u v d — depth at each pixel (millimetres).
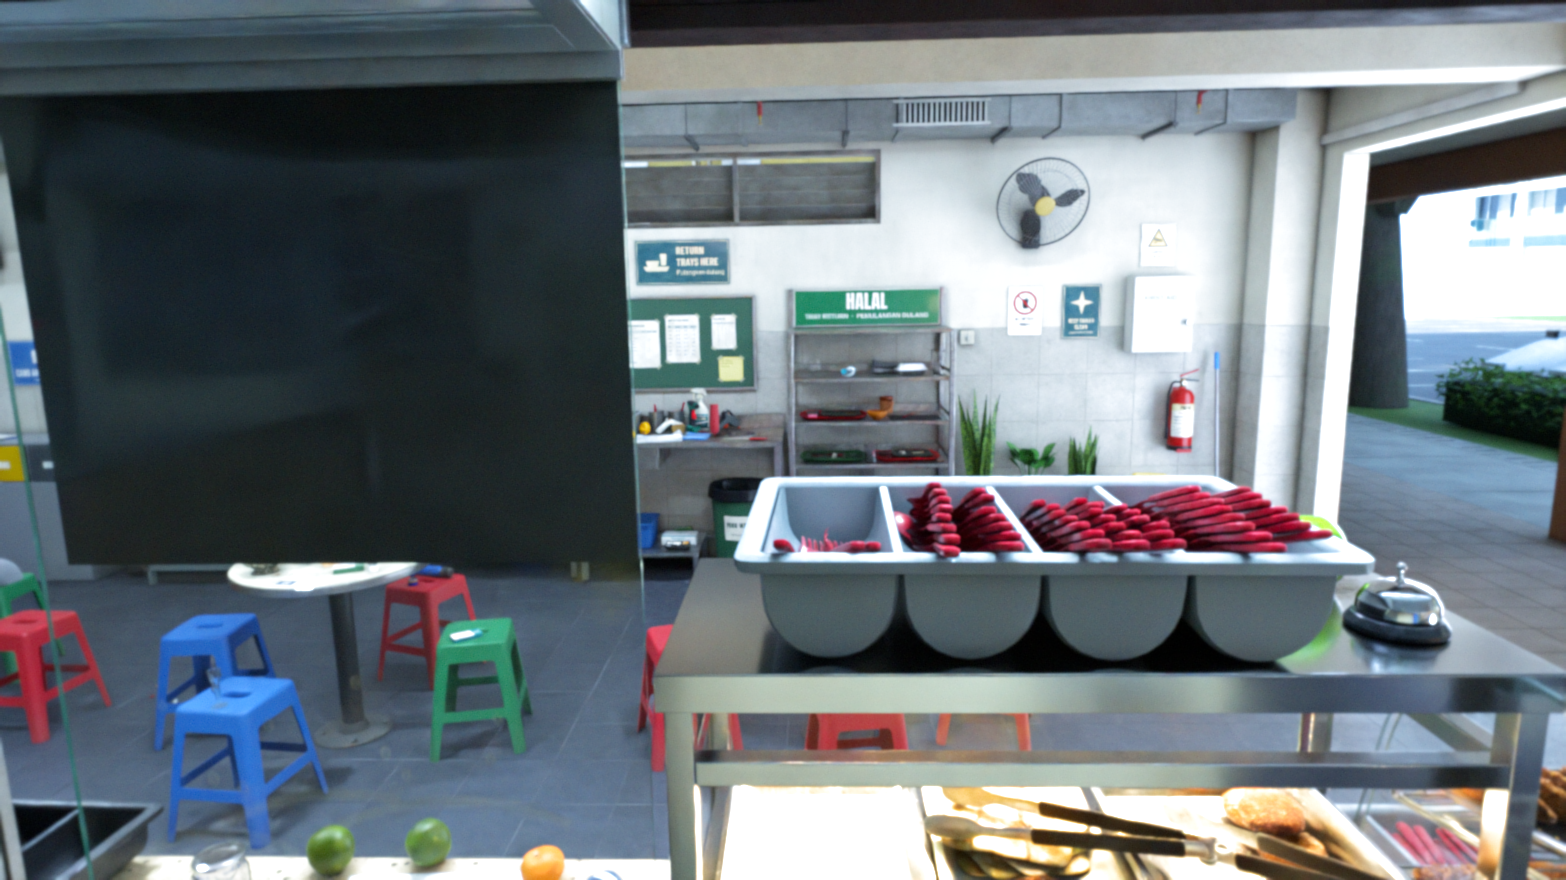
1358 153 4944
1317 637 825
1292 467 5450
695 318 5715
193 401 1108
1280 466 5451
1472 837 875
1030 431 5773
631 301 5712
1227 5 1068
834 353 5735
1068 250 5573
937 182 5534
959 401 5516
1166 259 5553
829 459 5450
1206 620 764
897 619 888
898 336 5702
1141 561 741
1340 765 771
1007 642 778
